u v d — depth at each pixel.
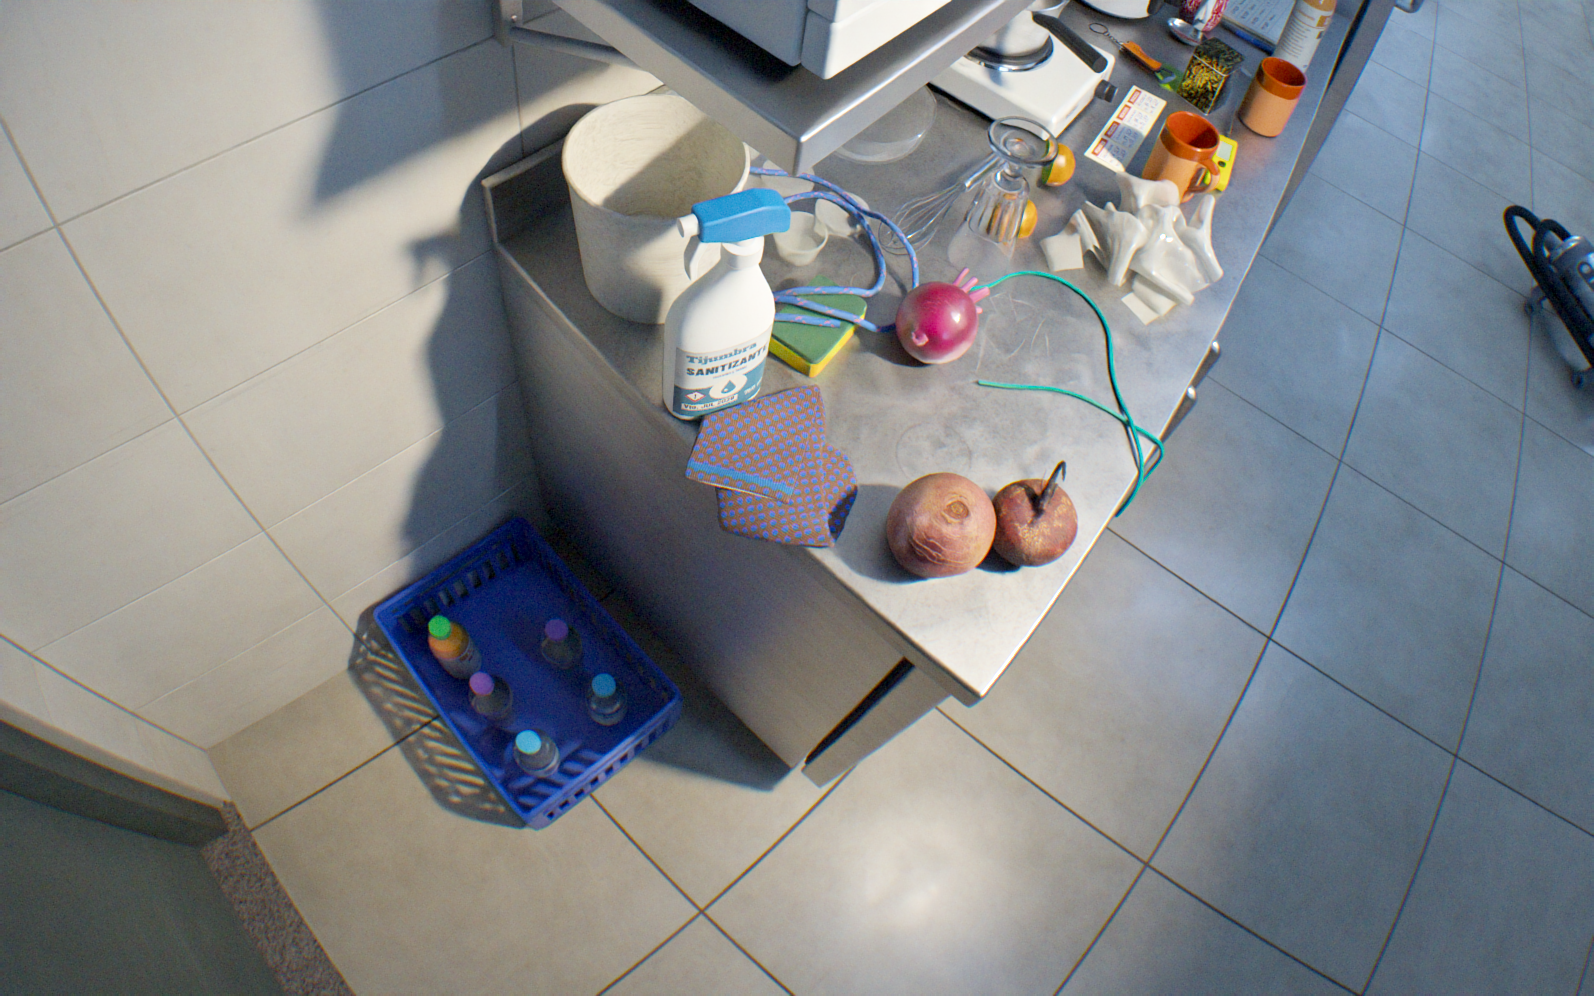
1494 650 0.985
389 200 0.790
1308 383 1.644
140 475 0.683
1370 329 1.761
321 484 0.886
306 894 0.776
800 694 0.789
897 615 0.572
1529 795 0.705
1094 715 1.077
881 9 0.472
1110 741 1.032
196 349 0.685
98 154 0.552
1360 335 1.749
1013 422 0.730
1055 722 1.076
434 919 0.782
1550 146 2.381
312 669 1.045
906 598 0.585
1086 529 0.629
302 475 0.856
